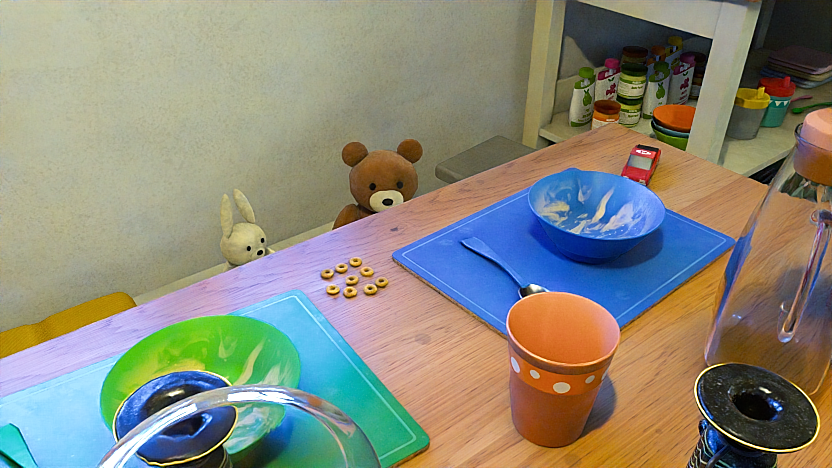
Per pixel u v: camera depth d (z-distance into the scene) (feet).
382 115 4.439
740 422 0.975
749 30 3.711
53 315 3.369
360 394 1.734
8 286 3.415
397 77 4.378
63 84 3.163
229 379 1.709
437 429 1.670
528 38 4.979
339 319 2.005
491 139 4.690
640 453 1.619
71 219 3.465
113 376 1.559
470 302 2.047
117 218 3.616
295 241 4.156
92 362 1.845
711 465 1.008
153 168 3.618
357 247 2.313
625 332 1.974
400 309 2.046
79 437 1.610
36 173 3.262
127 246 3.722
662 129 4.682
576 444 1.638
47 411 1.675
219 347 1.725
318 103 4.088
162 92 3.469
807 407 1.002
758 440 0.951
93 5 3.096
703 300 2.101
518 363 1.512
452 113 4.830
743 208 2.560
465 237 2.336
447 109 4.782
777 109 5.063
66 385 1.746
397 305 2.061
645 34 5.868
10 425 1.623
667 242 2.327
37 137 3.194
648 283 2.135
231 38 3.572
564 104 5.319
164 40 3.362
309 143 4.176
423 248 2.278
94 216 3.533
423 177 4.933
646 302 2.058
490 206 2.509
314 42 3.889
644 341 1.943
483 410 1.723
